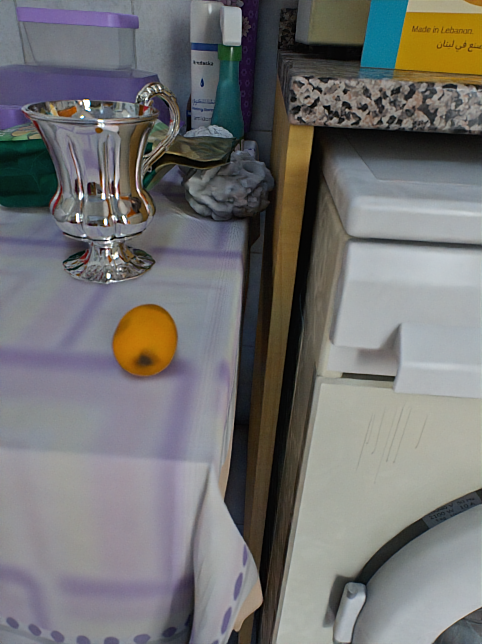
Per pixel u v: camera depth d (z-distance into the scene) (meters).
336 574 0.438
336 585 0.448
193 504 0.230
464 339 0.276
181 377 0.269
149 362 0.252
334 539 0.411
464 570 0.354
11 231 0.445
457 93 0.300
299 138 0.343
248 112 0.827
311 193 0.435
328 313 0.300
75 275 0.364
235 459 1.186
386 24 0.395
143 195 0.356
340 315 0.280
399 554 0.399
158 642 0.300
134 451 0.221
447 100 0.303
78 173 0.323
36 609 0.283
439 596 0.368
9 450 0.218
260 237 1.003
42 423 0.234
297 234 0.382
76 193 0.331
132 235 0.355
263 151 0.910
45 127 0.302
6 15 0.818
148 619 0.283
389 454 0.353
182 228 0.473
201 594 0.236
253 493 0.554
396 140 0.395
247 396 1.238
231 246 0.438
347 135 0.406
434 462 0.355
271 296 0.436
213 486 0.216
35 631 0.295
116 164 0.322
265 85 0.850
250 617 0.698
